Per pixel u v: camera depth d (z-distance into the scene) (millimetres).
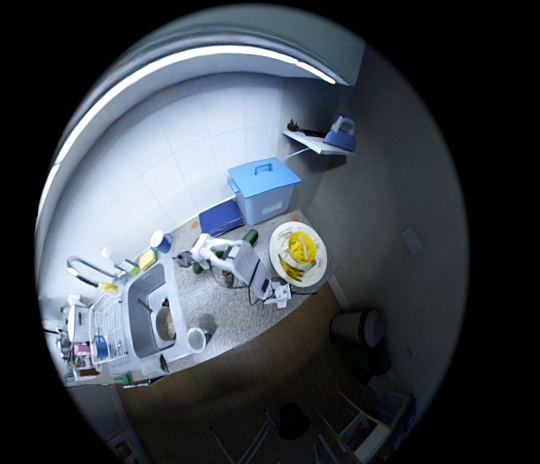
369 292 730
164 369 272
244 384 901
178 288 409
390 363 400
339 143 320
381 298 601
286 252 446
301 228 476
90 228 174
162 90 99
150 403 624
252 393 857
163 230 486
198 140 291
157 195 348
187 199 455
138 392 646
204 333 309
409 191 218
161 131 194
